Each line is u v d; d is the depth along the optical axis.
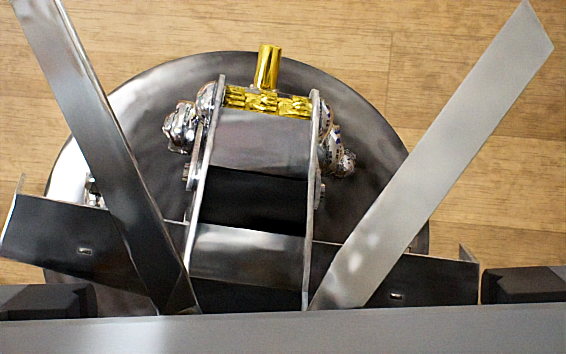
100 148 0.105
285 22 0.365
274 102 0.139
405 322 0.079
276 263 0.131
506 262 0.384
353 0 0.359
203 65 0.184
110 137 0.104
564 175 0.369
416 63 0.363
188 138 0.150
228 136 0.135
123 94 0.185
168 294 0.107
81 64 0.102
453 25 0.356
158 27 0.374
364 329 0.077
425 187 0.108
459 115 0.108
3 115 0.396
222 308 0.126
